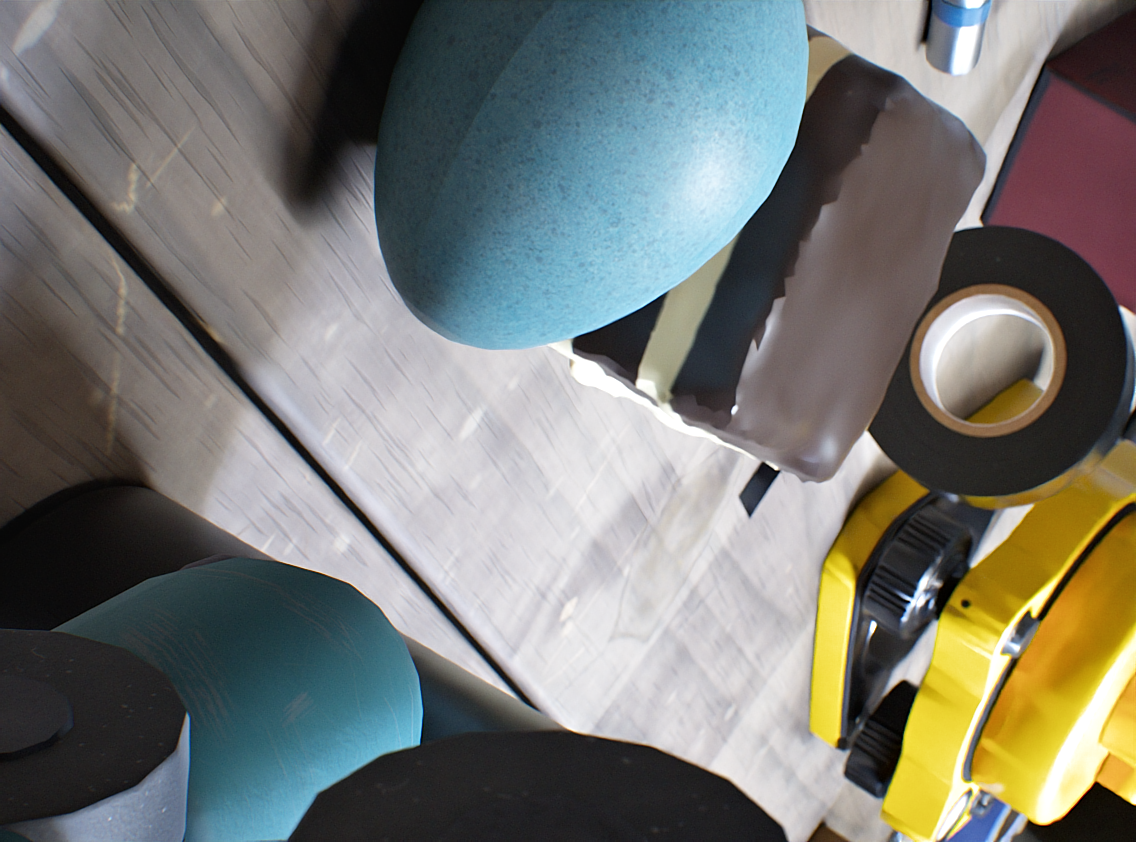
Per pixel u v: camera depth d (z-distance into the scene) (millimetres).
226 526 458
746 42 396
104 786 215
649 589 667
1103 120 710
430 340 488
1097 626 786
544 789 154
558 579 608
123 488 413
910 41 620
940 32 615
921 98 489
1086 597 790
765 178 409
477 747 158
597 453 588
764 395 481
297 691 240
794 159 477
